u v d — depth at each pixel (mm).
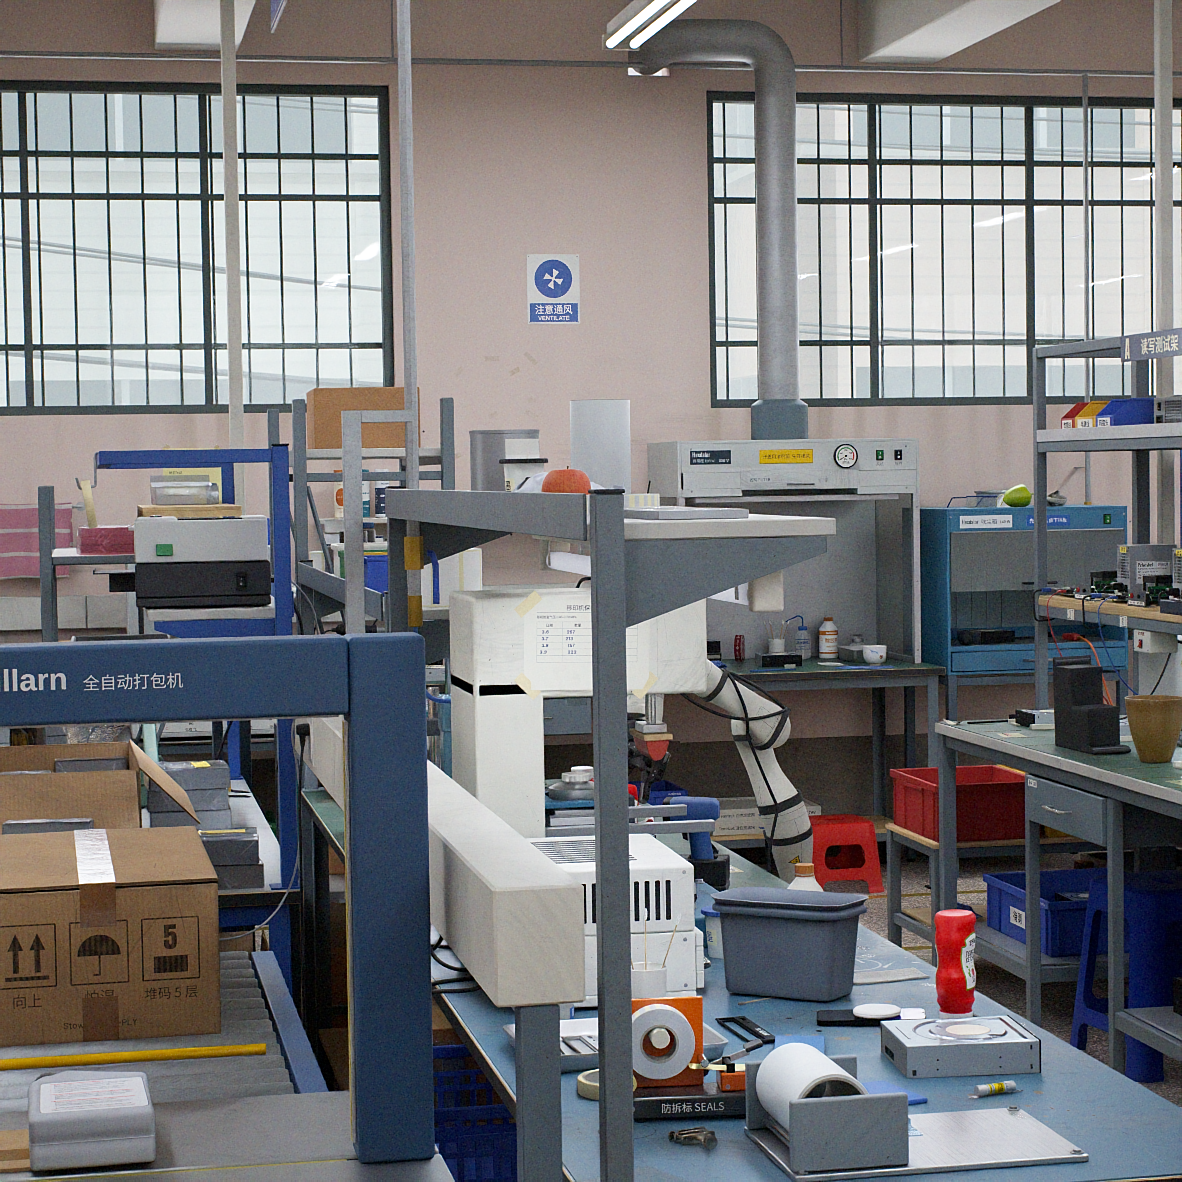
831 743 9645
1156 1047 5791
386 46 9191
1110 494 9837
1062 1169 2670
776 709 4985
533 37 9299
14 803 4667
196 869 3502
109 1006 3402
